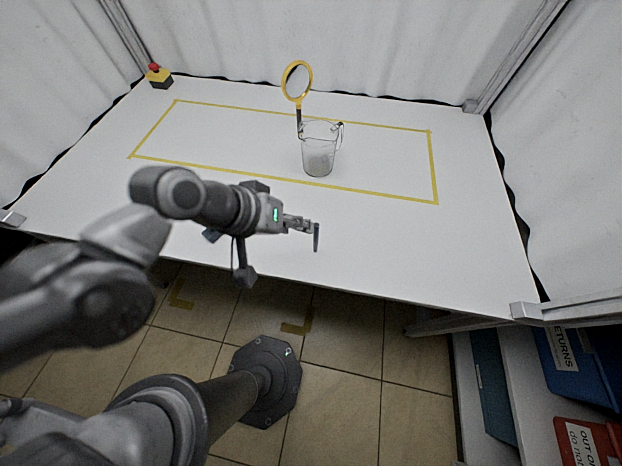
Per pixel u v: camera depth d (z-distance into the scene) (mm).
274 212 293
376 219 647
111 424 238
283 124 854
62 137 754
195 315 1225
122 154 767
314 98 939
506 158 764
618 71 461
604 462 550
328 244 606
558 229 535
